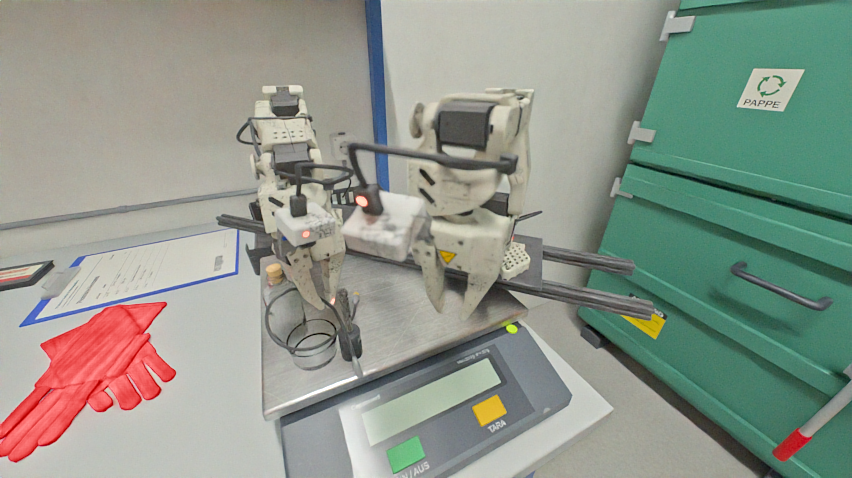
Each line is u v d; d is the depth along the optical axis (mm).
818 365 804
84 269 608
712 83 896
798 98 751
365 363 338
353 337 326
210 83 689
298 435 290
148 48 620
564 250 513
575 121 1245
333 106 823
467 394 338
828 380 782
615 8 1086
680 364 1137
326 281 339
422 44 853
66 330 470
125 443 329
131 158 684
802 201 770
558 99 1155
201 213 796
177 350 440
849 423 775
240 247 694
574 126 1255
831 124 712
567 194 1429
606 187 1543
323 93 799
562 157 1304
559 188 1385
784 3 738
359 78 821
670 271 1107
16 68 553
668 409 1216
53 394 369
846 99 685
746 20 804
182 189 754
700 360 1073
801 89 743
